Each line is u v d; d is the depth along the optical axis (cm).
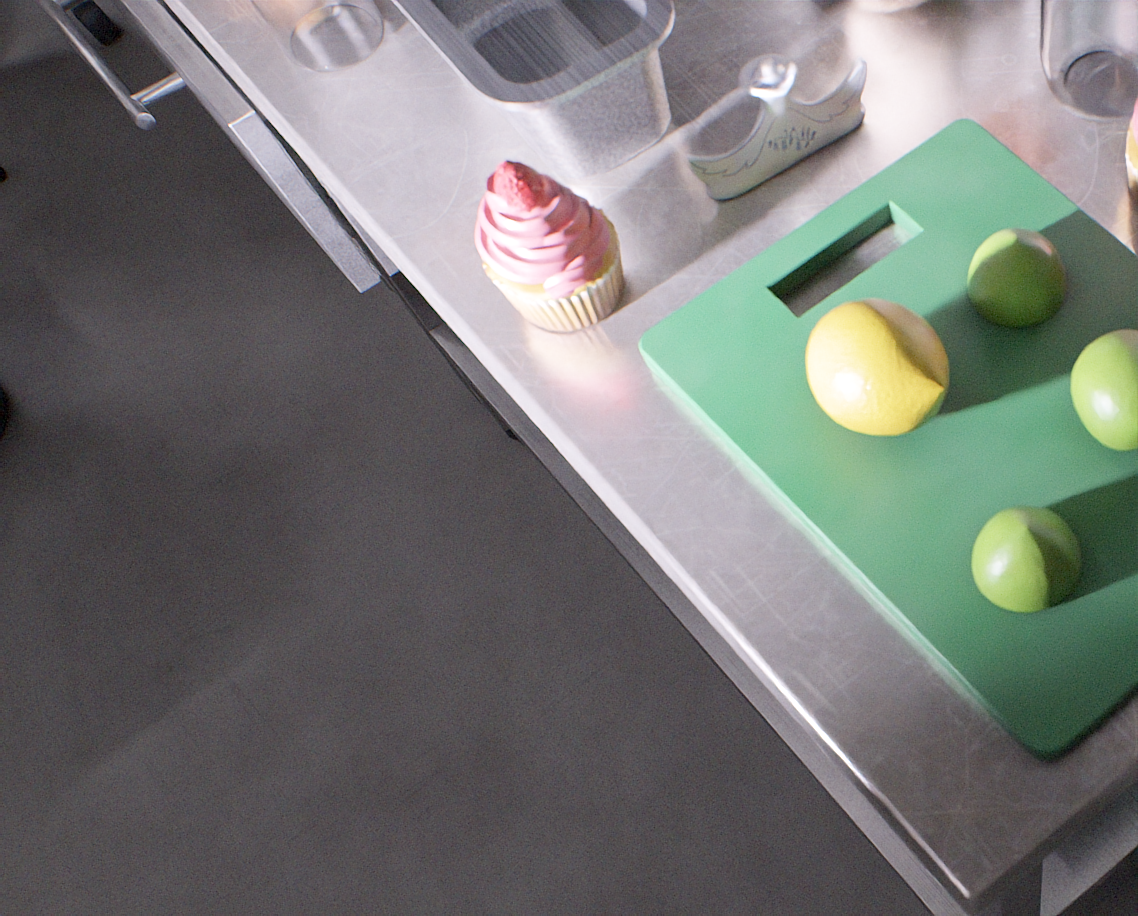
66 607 152.5
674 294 55.8
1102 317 53.4
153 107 183.1
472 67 52.2
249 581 153.4
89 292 170.6
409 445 160.3
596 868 139.0
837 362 47.0
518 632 150.1
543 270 51.4
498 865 139.3
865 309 47.0
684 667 147.9
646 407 53.5
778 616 49.7
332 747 145.0
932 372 47.0
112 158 179.5
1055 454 50.9
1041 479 50.4
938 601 48.5
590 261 52.3
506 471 158.6
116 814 142.4
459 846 140.2
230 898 138.5
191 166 178.7
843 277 55.9
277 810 142.2
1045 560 46.3
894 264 54.6
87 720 146.9
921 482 50.5
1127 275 54.2
